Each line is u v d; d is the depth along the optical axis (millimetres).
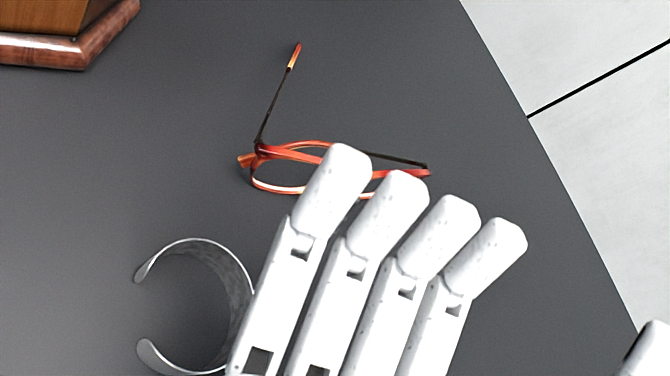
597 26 562
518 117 552
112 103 228
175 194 232
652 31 525
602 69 577
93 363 180
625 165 599
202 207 240
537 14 603
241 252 245
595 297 512
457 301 162
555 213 520
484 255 147
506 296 391
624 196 613
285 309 141
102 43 223
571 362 424
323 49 355
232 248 242
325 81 342
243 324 143
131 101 235
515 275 413
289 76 319
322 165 131
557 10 585
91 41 215
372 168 339
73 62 210
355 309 148
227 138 266
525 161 518
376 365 150
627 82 563
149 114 239
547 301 435
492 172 456
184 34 273
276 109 299
